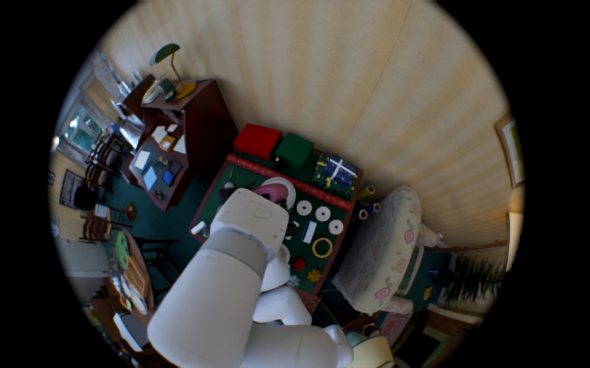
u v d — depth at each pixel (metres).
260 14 0.187
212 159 0.839
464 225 0.454
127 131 0.842
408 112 0.314
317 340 0.061
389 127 0.425
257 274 0.107
